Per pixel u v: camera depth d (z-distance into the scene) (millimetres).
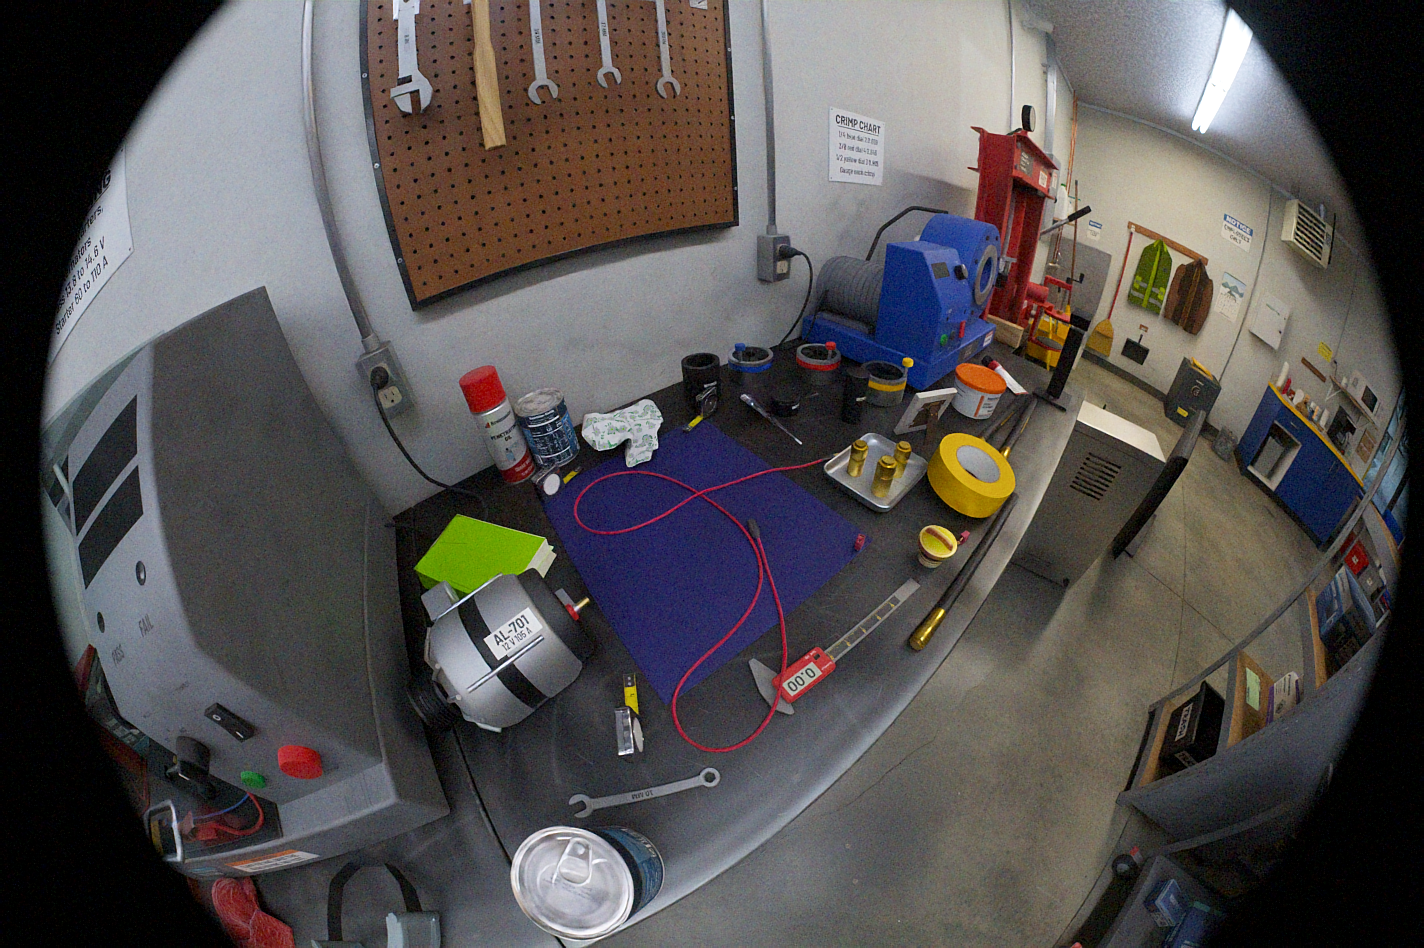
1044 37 934
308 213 266
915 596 428
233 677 92
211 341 141
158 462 72
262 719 108
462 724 317
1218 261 1353
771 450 655
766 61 513
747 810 268
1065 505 1118
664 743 321
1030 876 508
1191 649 848
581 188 498
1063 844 546
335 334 381
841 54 593
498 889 187
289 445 270
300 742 134
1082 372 2853
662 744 320
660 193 580
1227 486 1509
